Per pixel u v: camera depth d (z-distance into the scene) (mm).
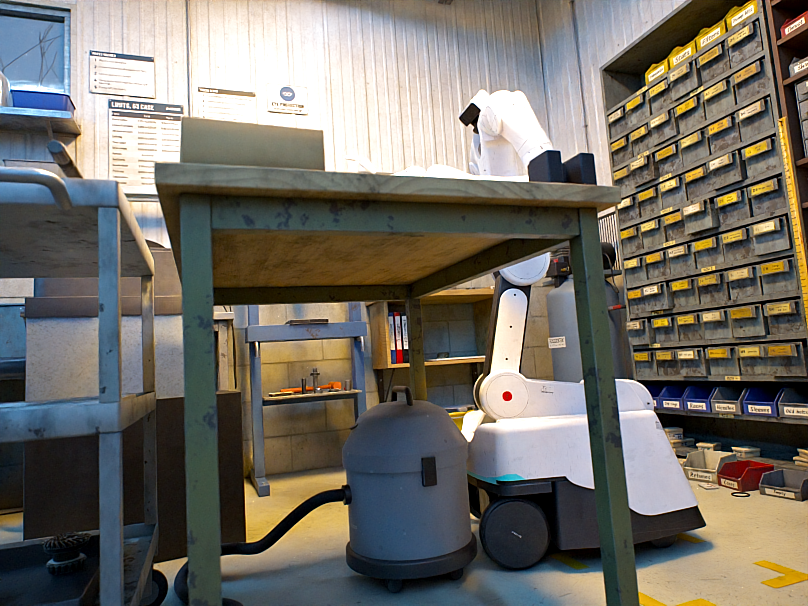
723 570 1389
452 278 1523
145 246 1291
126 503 1717
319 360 3263
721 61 2367
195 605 713
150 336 1462
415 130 3671
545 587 1360
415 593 1376
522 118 1574
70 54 3044
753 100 2231
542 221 972
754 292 2252
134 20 3163
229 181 767
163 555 1743
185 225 769
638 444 1547
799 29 2045
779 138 2133
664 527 1490
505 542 1470
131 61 3119
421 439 1403
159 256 1854
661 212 2690
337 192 821
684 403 2568
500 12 4024
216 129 782
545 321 3809
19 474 2703
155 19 3200
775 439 2454
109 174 3006
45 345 1679
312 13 3531
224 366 2574
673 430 2744
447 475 1413
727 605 1204
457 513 1421
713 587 1297
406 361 3142
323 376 3255
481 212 933
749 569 1384
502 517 1477
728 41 2298
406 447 1386
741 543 1565
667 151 2621
